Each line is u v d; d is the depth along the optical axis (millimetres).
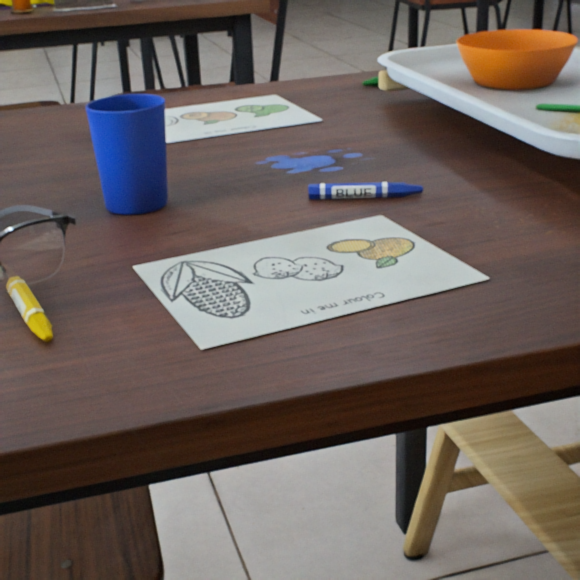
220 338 581
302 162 918
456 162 897
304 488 1682
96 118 767
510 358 547
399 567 1484
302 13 7008
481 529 1558
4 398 529
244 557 1522
